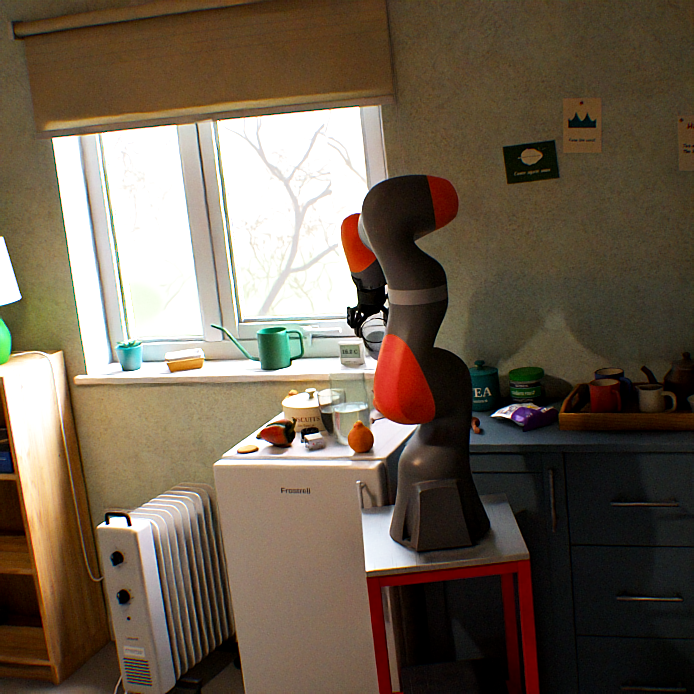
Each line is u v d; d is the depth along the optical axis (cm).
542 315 365.3
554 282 361.9
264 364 400.2
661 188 345.6
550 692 343.7
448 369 295.0
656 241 349.4
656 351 356.6
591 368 364.1
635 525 323.7
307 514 341.2
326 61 367.2
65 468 419.9
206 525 404.6
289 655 353.8
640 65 339.7
